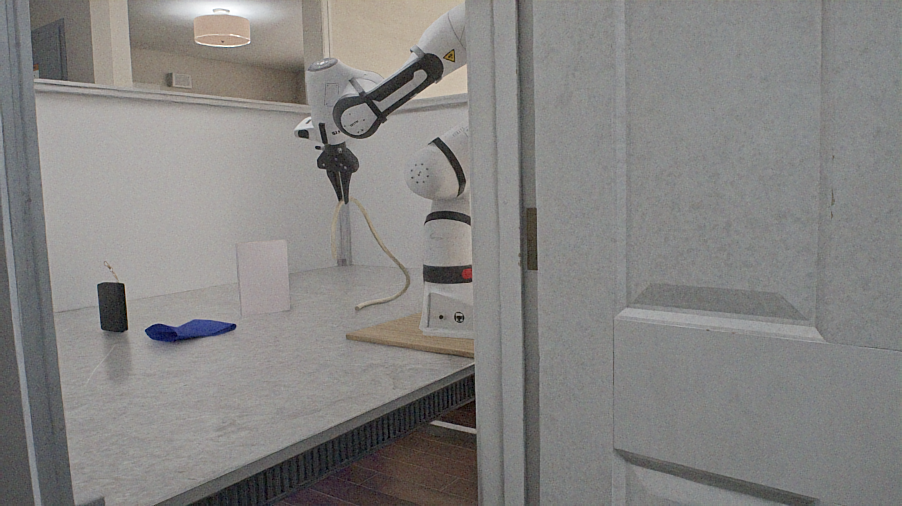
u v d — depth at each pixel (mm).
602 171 804
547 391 890
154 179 2040
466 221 1378
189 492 704
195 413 950
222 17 4468
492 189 965
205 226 2199
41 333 585
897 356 617
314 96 1415
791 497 697
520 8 909
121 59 2004
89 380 1131
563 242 850
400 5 3720
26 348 570
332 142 1481
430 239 1377
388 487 2487
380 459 2748
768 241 687
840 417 655
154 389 1071
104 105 1898
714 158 715
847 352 646
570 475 879
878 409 632
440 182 1287
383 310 1710
